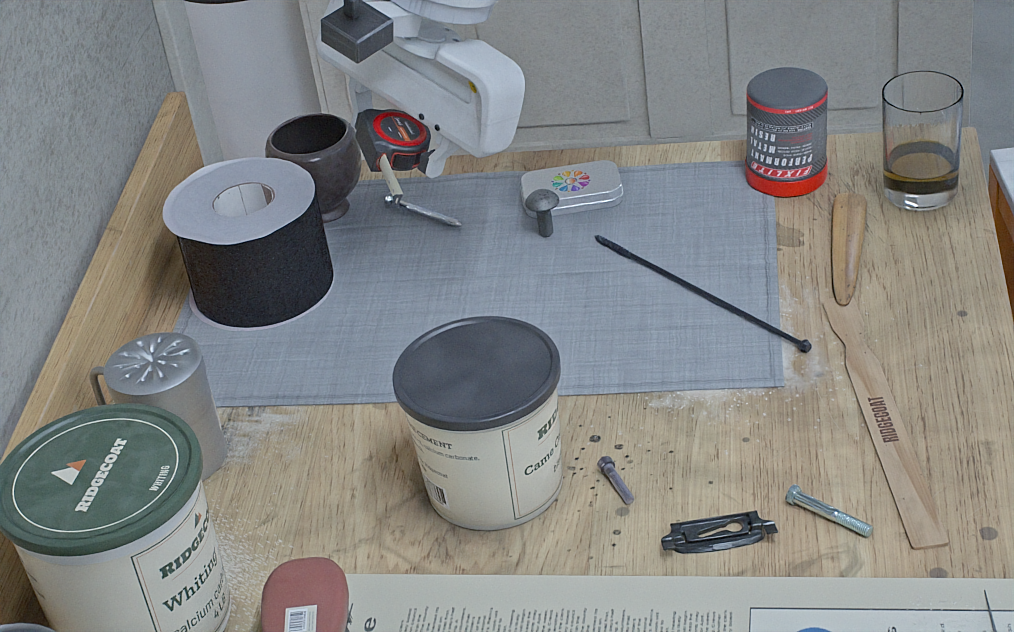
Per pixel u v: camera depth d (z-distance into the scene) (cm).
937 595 131.1
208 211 164.9
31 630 122.6
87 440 133.4
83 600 128.6
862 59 286.8
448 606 136.3
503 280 167.2
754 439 146.6
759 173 172.0
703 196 173.8
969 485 139.6
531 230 173.1
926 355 152.0
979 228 164.7
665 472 144.9
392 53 156.2
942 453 142.7
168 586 129.9
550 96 296.4
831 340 155.1
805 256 164.7
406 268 170.7
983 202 167.7
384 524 144.3
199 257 163.2
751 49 287.7
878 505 139.1
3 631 122.9
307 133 179.7
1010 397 146.7
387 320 164.8
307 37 300.1
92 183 167.7
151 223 172.8
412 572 139.8
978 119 335.2
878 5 281.7
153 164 174.0
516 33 290.0
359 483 148.5
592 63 292.0
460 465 137.9
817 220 168.8
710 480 143.6
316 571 134.2
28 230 153.1
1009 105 337.5
